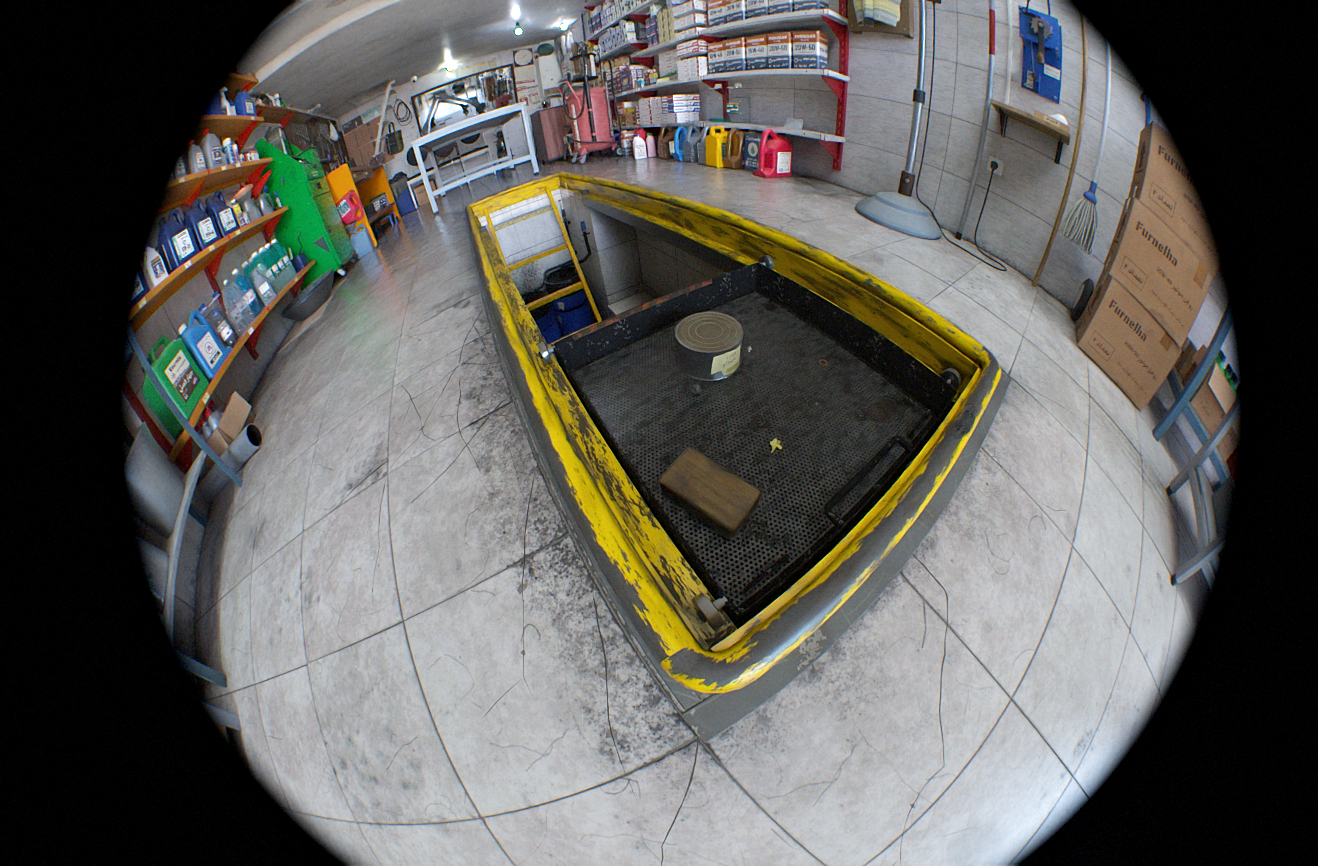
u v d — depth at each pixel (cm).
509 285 105.0
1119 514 25.6
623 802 18.4
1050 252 75.4
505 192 207.4
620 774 20.8
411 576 34.7
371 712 19.8
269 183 72.8
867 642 28.3
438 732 21.1
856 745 20.5
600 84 253.0
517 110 211.7
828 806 16.0
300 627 24.3
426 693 24.2
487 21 157.0
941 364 62.9
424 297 94.5
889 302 69.8
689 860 13.0
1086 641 16.0
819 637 29.5
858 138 130.1
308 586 29.8
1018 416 45.7
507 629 31.5
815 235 99.6
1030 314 71.1
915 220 104.4
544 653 29.9
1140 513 22.6
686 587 41.7
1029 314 70.9
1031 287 85.6
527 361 57.2
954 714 19.4
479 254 101.9
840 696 24.8
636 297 261.9
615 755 22.4
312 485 44.2
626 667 29.2
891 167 125.5
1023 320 68.2
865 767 18.4
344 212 161.5
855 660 27.2
